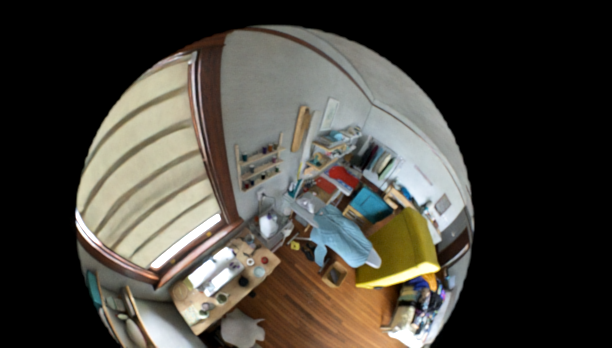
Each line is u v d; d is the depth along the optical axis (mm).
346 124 1520
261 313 1451
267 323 1380
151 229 523
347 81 703
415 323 677
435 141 745
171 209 578
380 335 1171
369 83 790
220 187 740
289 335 1301
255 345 1097
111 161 166
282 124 750
